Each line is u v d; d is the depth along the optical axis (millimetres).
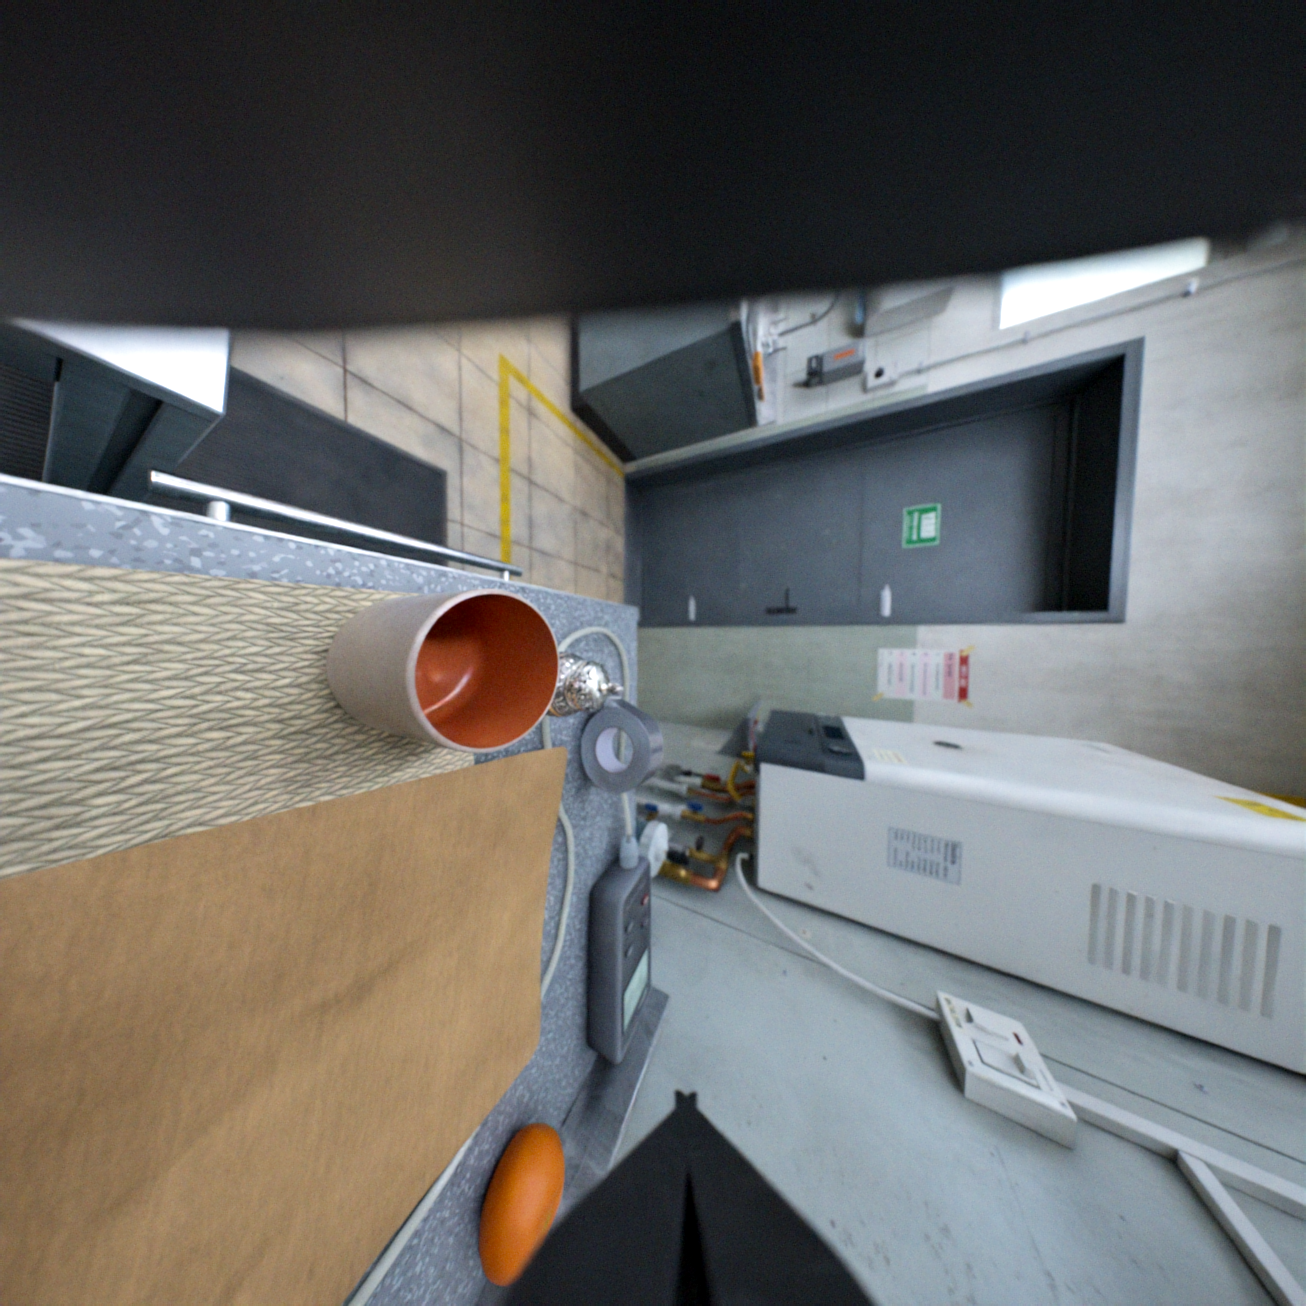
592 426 1665
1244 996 380
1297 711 987
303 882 143
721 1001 442
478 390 1108
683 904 603
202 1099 119
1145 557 1110
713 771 1215
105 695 101
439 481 992
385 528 866
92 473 230
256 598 129
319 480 746
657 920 568
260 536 132
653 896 621
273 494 682
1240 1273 254
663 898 618
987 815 478
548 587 1440
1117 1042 401
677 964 492
